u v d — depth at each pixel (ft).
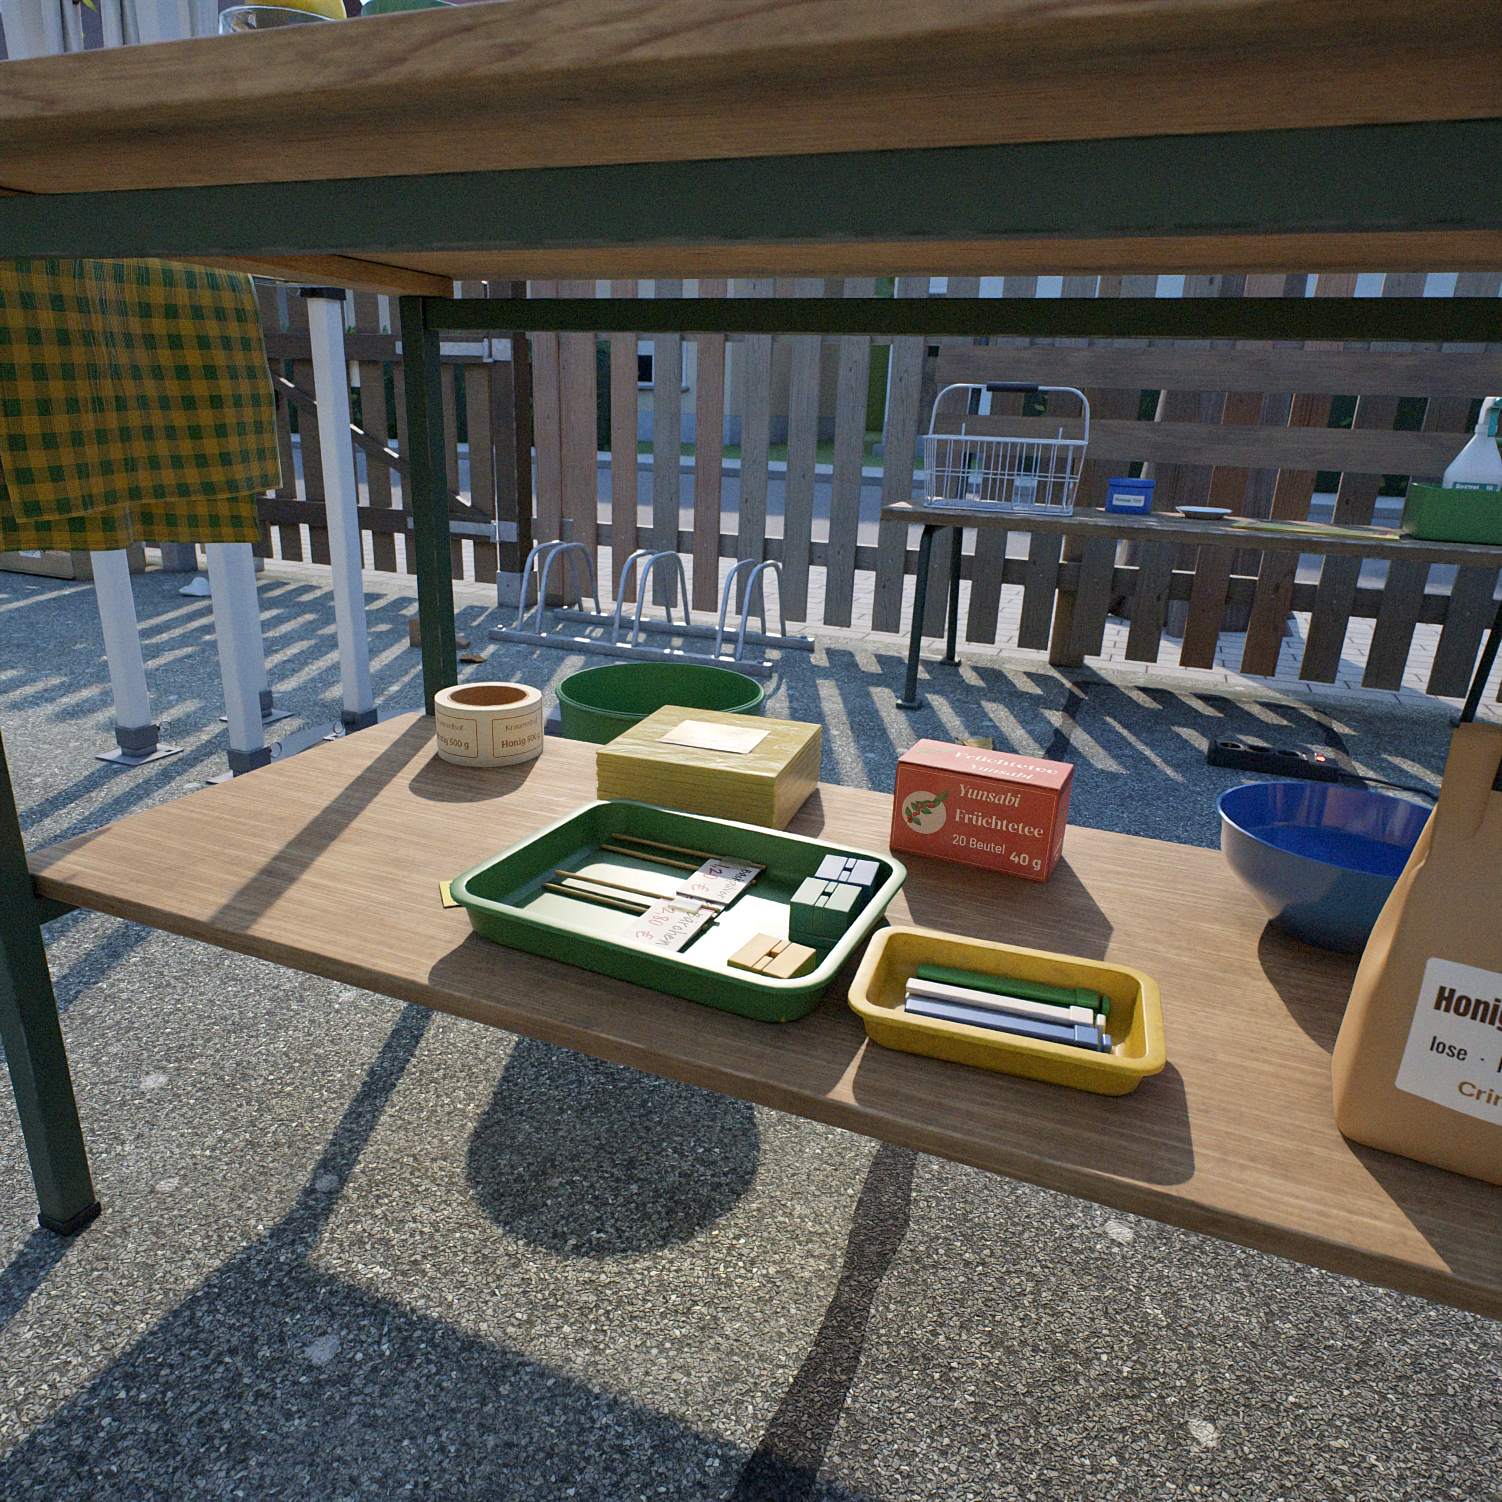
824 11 1.093
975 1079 1.833
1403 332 2.411
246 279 3.222
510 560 10.800
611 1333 2.450
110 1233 2.682
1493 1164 1.592
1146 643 8.726
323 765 3.248
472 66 1.256
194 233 1.642
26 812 5.270
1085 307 2.646
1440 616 7.924
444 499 3.614
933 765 2.669
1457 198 1.042
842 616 9.679
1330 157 1.071
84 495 2.819
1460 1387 2.391
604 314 3.144
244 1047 3.459
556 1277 2.600
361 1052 3.457
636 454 10.048
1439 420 7.526
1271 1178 1.620
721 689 4.641
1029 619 9.037
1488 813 1.578
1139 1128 1.723
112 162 1.828
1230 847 2.371
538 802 3.016
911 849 2.756
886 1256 2.696
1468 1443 2.259
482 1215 2.788
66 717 6.782
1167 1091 1.821
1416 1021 1.603
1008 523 7.097
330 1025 3.597
